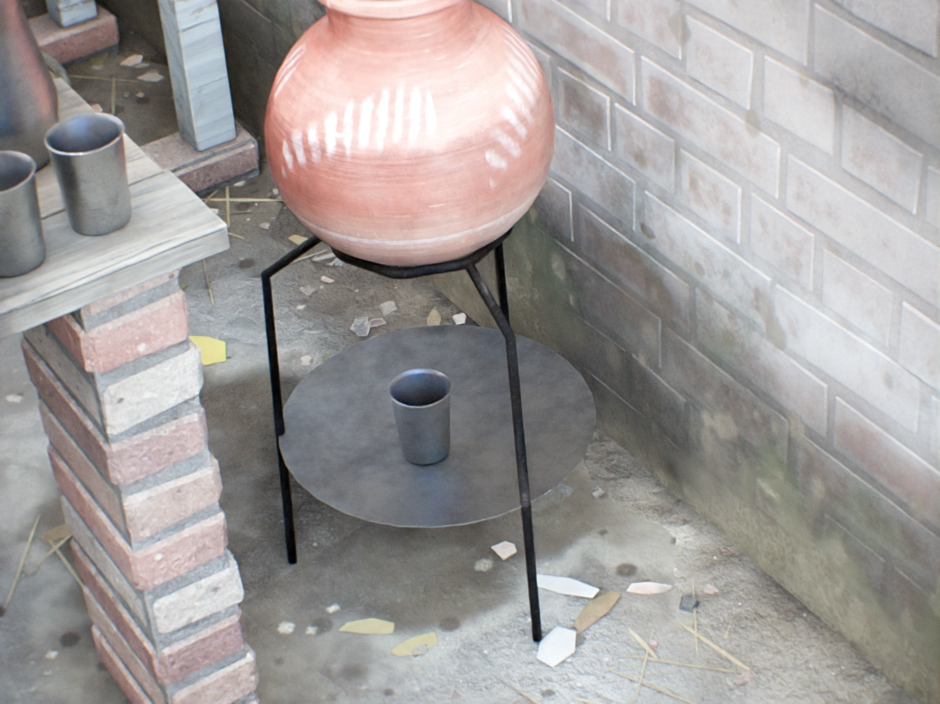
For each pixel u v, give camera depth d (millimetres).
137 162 1891
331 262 3027
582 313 2587
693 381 2413
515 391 2151
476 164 2006
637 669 2321
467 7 2017
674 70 2196
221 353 2859
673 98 2215
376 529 2544
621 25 2250
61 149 1783
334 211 2034
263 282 2238
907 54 1845
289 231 3102
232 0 3219
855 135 1957
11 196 1697
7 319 1713
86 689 2348
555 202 2543
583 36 2330
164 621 2082
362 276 2991
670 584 2430
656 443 2547
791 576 2380
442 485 2278
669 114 2235
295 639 2396
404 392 2307
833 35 1927
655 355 2464
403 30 1979
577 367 2657
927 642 2178
